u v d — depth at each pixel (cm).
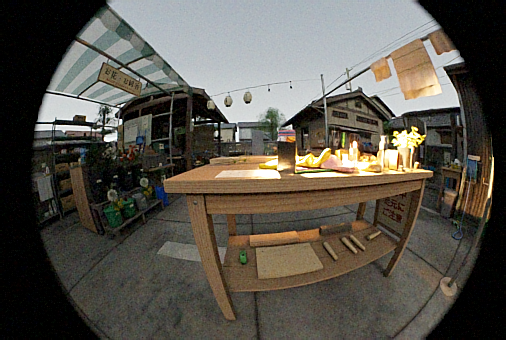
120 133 230.0
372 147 453.9
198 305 49.6
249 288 46.1
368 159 67.0
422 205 131.5
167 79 177.5
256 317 46.8
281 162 37.5
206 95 279.3
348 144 457.6
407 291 31.4
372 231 76.2
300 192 34.7
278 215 174.4
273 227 145.4
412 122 219.4
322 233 84.3
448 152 149.2
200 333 31.8
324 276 49.2
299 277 51.2
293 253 66.9
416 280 33.8
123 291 35.7
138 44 62.2
